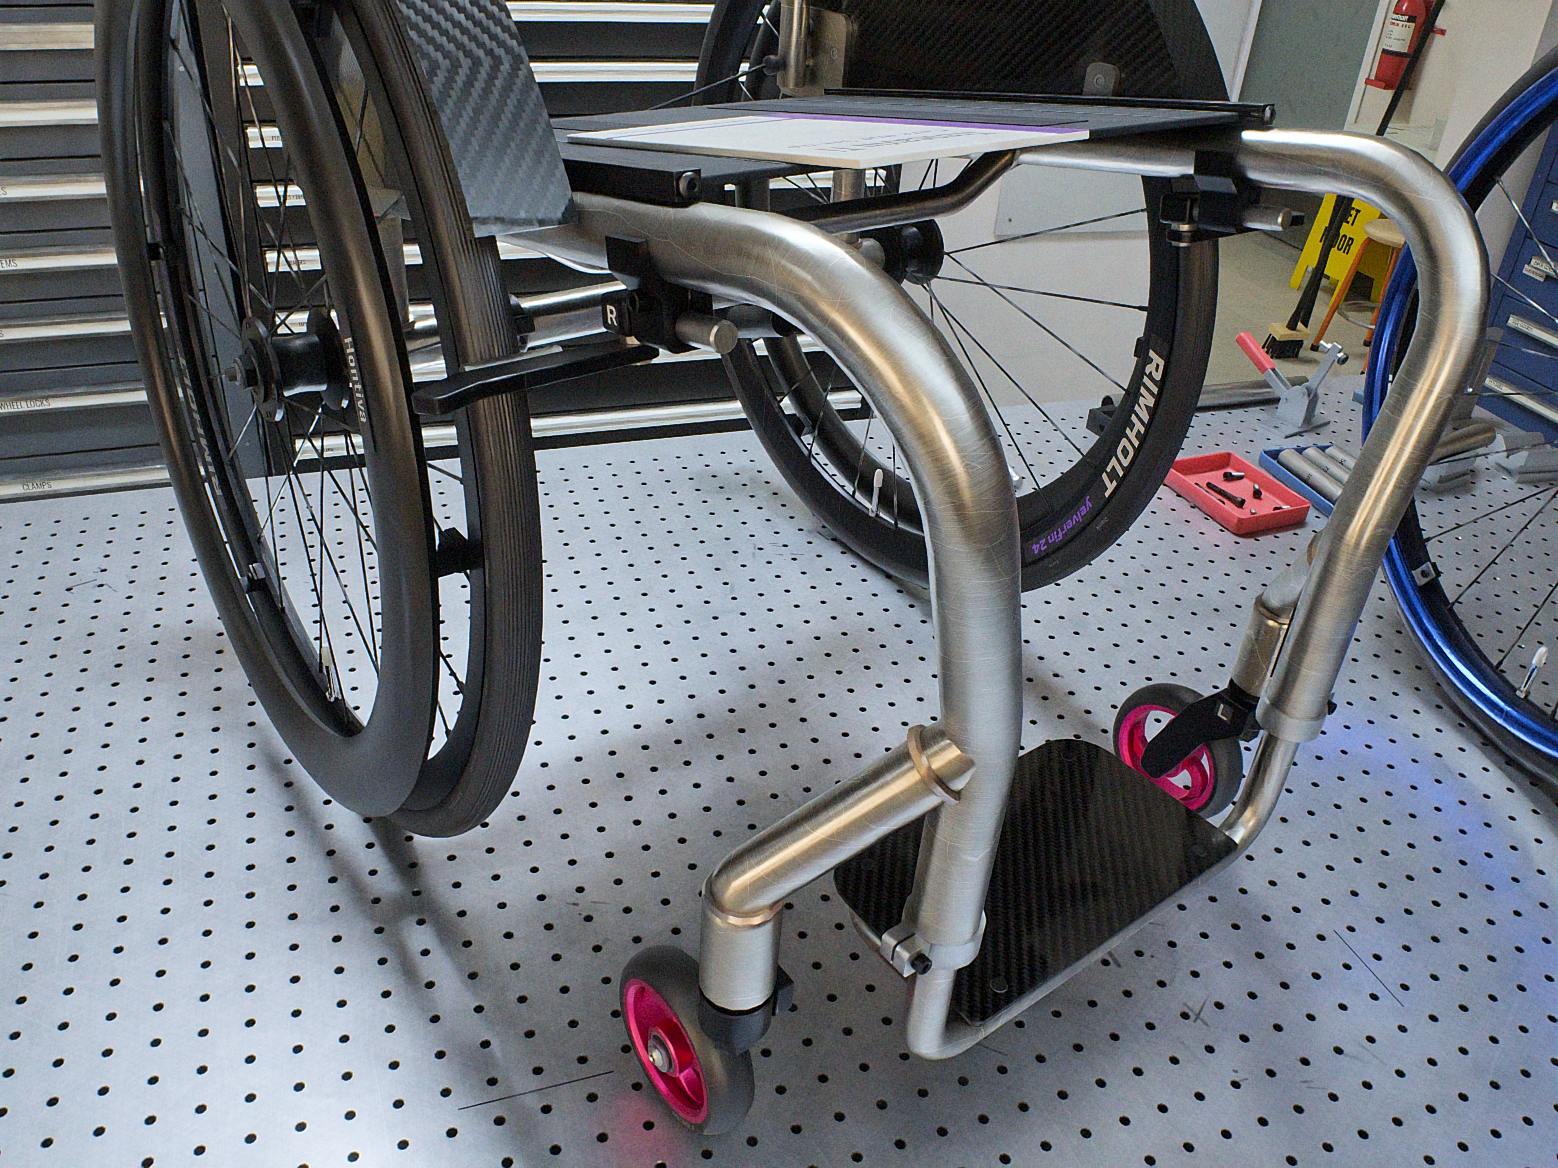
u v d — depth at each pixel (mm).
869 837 488
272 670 829
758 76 1095
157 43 773
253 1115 630
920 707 962
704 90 895
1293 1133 660
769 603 1074
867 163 460
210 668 946
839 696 968
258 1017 682
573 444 2109
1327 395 1570
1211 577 1160
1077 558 920
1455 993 749
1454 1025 728
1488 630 1112
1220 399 1495
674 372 2100
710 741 912
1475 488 1366
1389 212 595
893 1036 700
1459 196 575
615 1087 660
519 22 1724
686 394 2131
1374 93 4488
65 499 1148
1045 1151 643
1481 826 883
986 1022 590
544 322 798
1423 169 581
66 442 1934
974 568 400
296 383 712
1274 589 725
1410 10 4161
